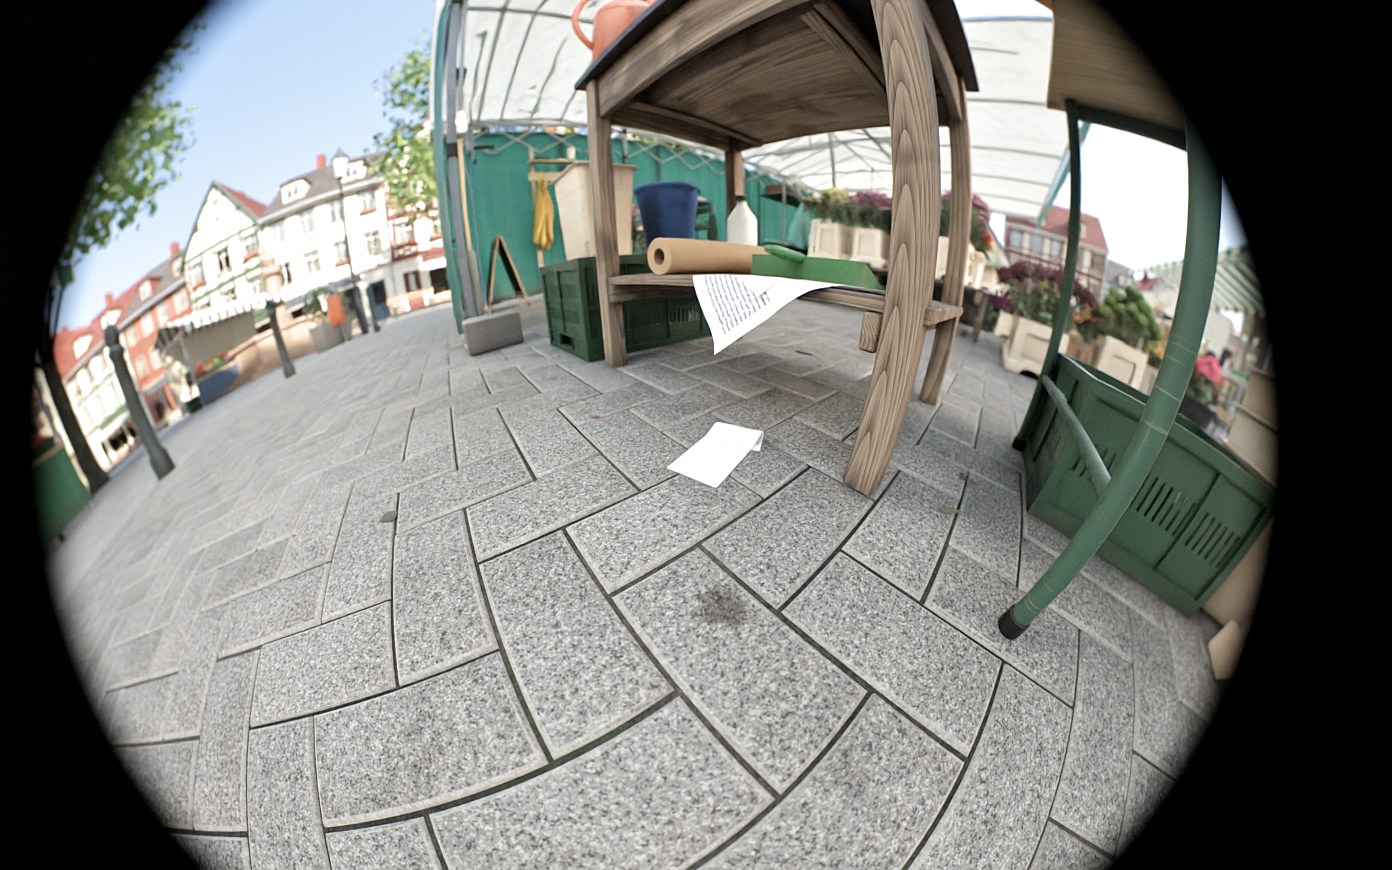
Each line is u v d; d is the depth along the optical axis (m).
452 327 2.264
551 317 1.093
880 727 0.136
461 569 0.288
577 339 0.939
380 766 0.104
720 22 0.211
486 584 0.276
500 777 0.125
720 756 0.145
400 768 0.109
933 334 1.457
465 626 0.230
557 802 0.116
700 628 0.237
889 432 0.304
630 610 0.255
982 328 2.247
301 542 0.287
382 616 0.223
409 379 0.976
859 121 0.414
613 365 0.838
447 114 0.771
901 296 0.243
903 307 0.246
